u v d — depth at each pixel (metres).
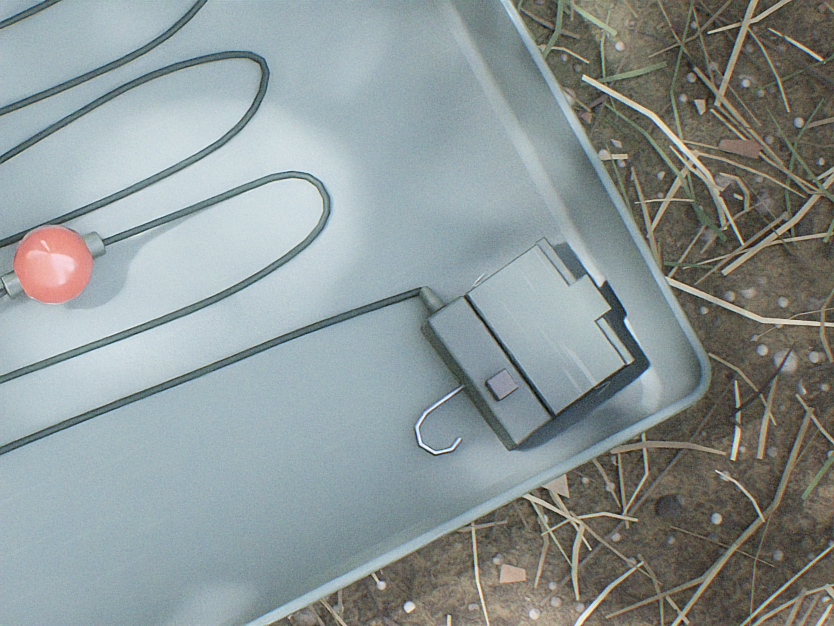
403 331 0.927
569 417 0.919
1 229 0.937
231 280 0.932
